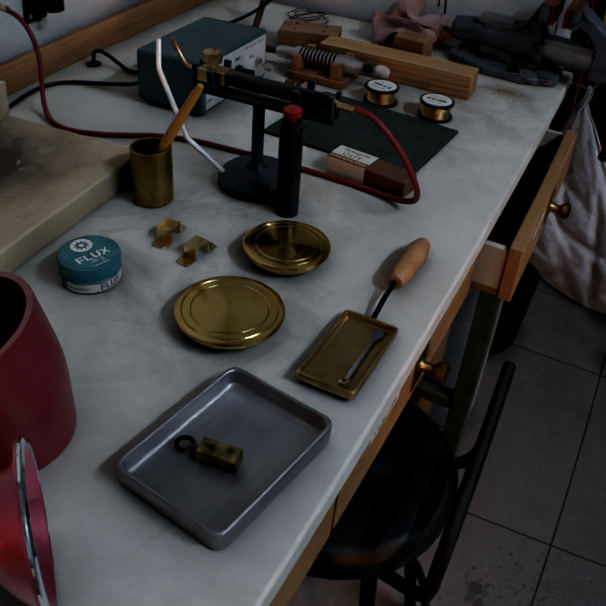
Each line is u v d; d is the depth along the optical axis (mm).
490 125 1014
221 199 822
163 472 527
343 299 697
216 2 1385
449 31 1234
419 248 729
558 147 1132
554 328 2118
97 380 600
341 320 661
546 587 1465
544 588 1463
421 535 924
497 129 1006
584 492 1661
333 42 1131
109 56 1092
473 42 1184
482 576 1485
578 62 1118
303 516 509
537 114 1057
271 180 821
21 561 378
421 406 1798
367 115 738
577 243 1316
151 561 475
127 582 461
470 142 968
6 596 446
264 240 735
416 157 916
